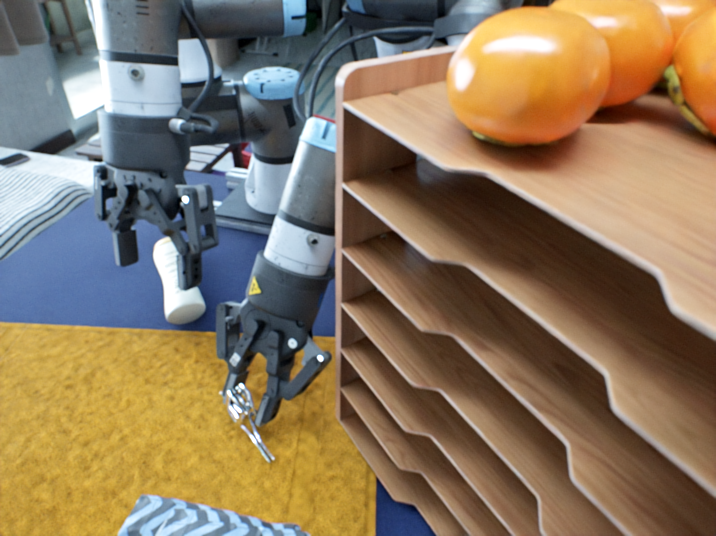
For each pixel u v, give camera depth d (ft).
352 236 1.236
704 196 0.739
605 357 0.731
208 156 6.374
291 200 1.458
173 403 1.801
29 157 6.056
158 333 2.076
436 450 1.427
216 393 1.840
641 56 0.862
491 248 0.939
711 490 0.580
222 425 1.732
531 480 0.971
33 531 1.441
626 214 0.693
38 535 1.433
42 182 5.257
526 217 1.028
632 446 0.826
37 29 7.760
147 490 1.544
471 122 0.803
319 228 1.463
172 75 1.363
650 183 0.766
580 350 0.742
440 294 1.114
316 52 1.761
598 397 0.903
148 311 2.200
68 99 9.279
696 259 0.614
